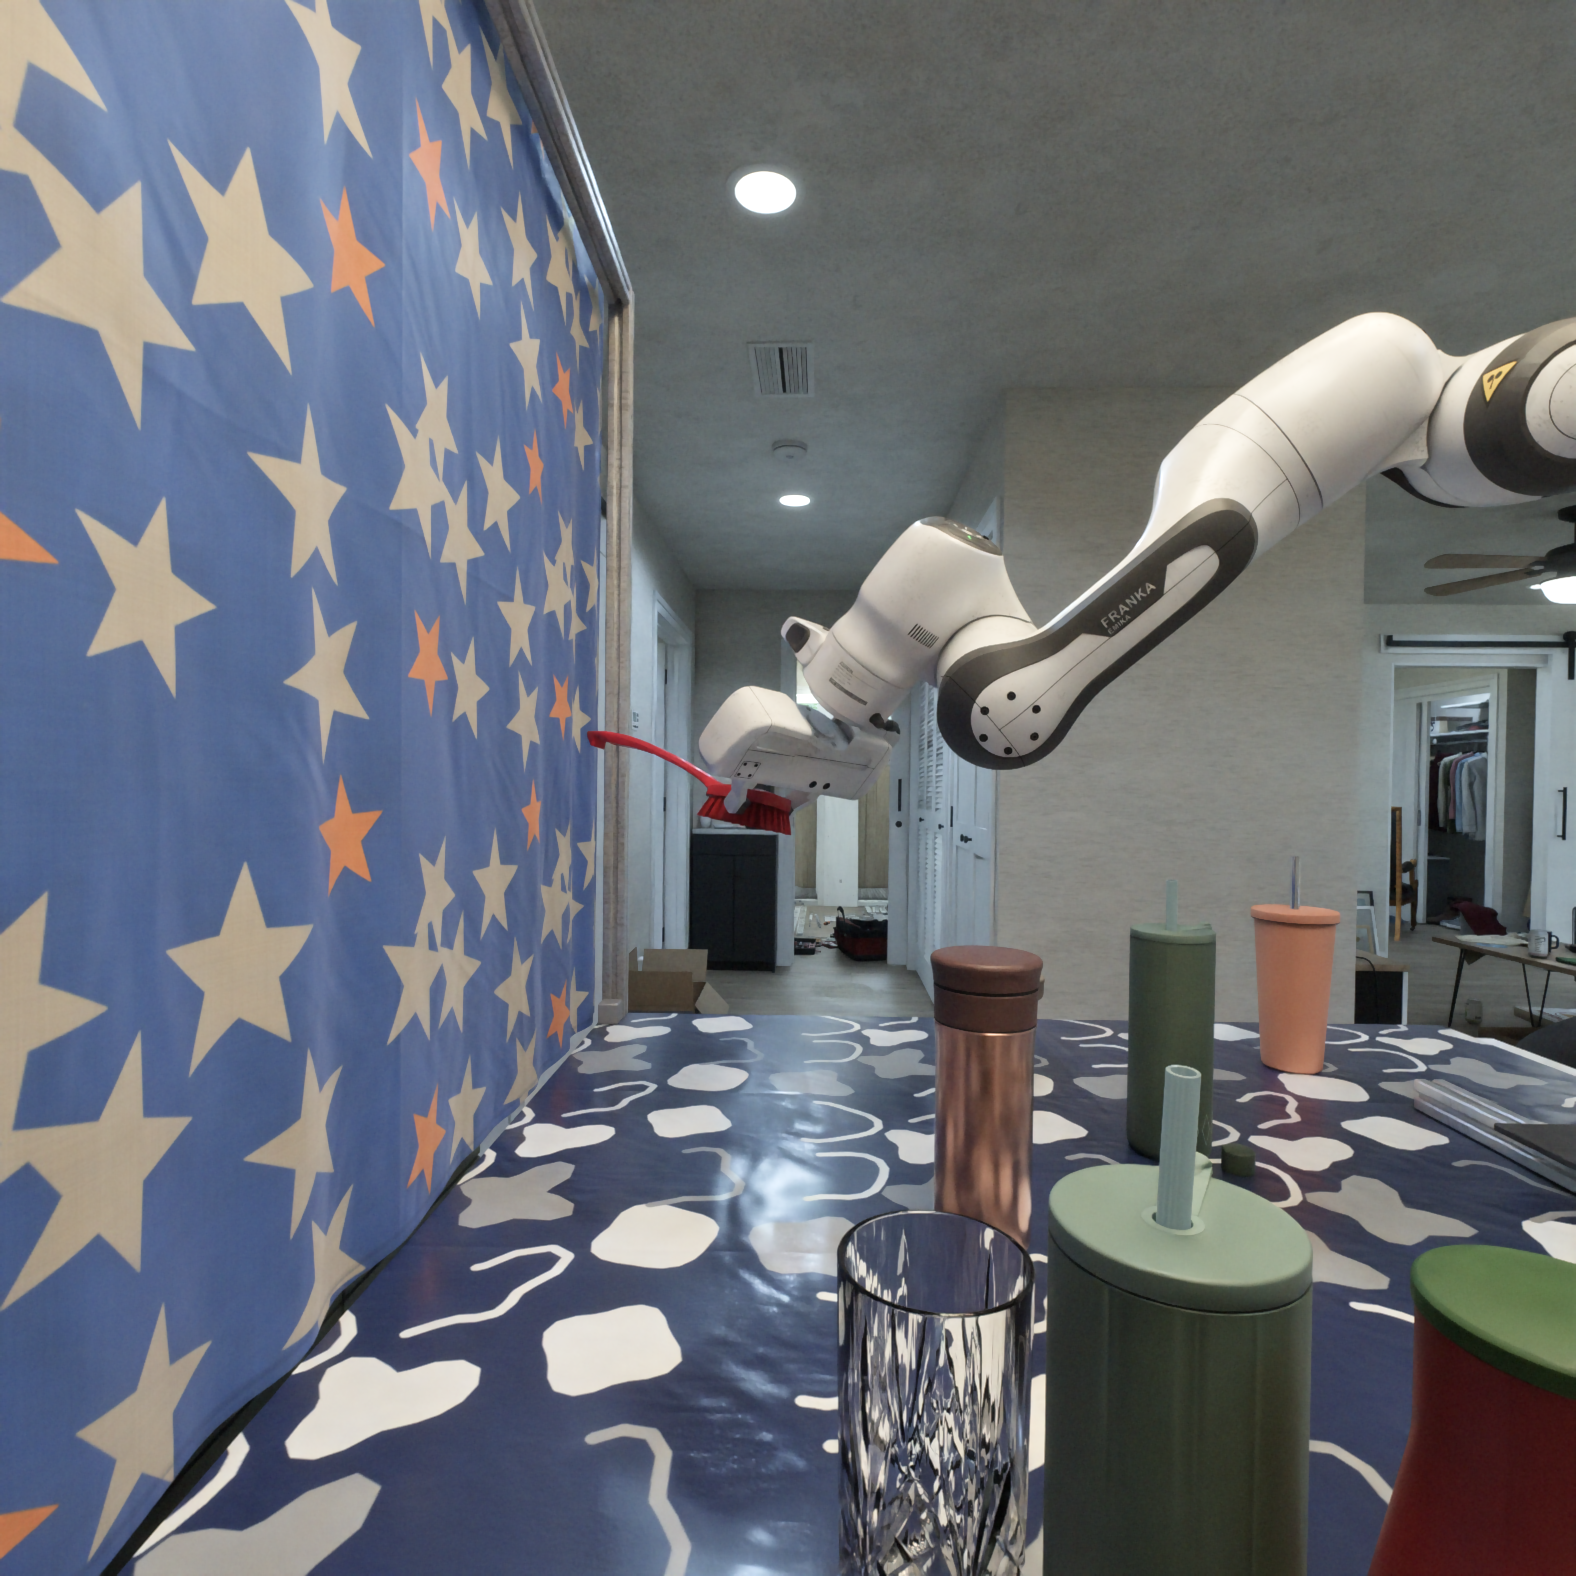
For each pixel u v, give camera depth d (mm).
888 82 1560
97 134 340
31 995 318
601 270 1089
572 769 1073
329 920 520
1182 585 614
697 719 5659
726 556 4826
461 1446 419
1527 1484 177
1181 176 1790
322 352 499
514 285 821
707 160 1761
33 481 316
